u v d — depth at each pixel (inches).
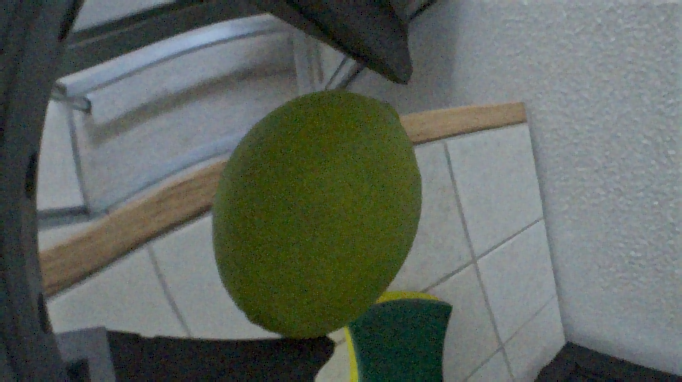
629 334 11.54
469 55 11.61
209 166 3.02
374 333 5.06
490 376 9.44
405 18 2.00
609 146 9.30
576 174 10.49
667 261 9.36
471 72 11.89
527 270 10.92
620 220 10.01
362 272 2.02
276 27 19.39
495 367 9.65
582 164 10.18
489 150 9.00
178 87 12.92
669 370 10.81
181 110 14.02
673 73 7.20
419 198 2.87
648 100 7.95
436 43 12.64
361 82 19.54
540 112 10.48
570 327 13.76
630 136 8.72
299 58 22.63
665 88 7.51
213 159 18.80
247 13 4.10
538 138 10.96
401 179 2.39
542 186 11.69
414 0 7.83
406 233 2.56
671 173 8.31
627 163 9.11
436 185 7.49
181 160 13.09
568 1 8.16
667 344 10.45
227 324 3.19
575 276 12.30
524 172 10.47
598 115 9.13
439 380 6.38
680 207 8.48
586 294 12.28
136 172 9.22
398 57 2.17
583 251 11.54
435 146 7.37
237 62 19.21
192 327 2.46
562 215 11.57
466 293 8.51
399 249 2.47
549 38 9.11
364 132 2.07
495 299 9.55
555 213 11.76
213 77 16.93
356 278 1.98
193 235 2.74
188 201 2.64
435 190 7.47
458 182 8.10
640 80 7.87
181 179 2.49
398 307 5.56
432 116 7.17
